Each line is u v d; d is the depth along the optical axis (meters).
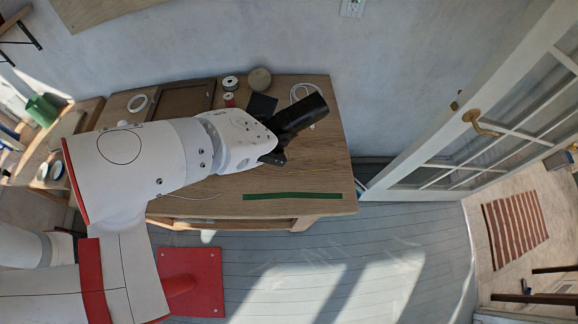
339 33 0.544
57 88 0.599
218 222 1.063
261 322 0.990
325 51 0.612
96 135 0.127
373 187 1.041
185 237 1.210
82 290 0.123
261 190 0.516
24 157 0.577
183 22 0.489
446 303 0.951
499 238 1.093
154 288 0.175
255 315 1.009
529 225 1.097
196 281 1.080
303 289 1.076
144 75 0.654
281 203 0.501
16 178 0.527
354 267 1.122
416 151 0.659
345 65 0.663
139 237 0.195
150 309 0.154
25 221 0.764
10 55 0.358
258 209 0.495
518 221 1.133
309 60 0.649
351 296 1.044
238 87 0.675
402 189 1.067
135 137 0.148
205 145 0.203
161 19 0.466
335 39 0.566
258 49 0.606
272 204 0.500
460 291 0.972
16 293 0.077
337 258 1.151
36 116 0.564
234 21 0.507
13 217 0.672
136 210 0.171
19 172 0.541
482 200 1.262
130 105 0.661
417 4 0.410
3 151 0.640
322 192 0.512
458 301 0.942
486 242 1.104
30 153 0.586
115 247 0.166
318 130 0.594
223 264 1.143
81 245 0.148
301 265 1.140
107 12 0.385
